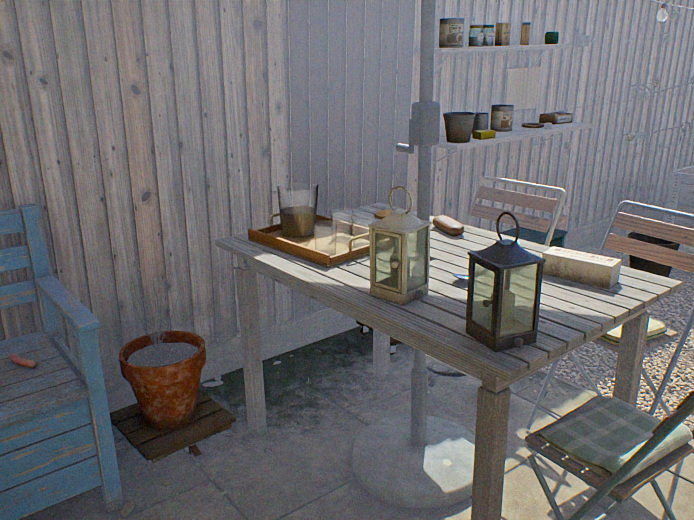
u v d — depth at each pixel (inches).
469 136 117.36
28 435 69.46
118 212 91.18
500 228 147.64
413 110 69.73
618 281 67.51
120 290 94.07
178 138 94.15
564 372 109.14
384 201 122.63
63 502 79.51
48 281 81.10
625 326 69.60
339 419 95.64
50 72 81.54
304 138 107.84
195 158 96.53
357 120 113.92
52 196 85.07
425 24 66.61
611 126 165.19
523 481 81.71
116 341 96.10
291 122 104.92
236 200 102.43
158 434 86.65
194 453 86.37
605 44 154.39
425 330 57.12
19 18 77.59
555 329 56.88
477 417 55.61
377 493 78.60
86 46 83.29
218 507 78.13
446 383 105.10
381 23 111.48
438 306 62.18
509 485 81.02
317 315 119.10
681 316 128.55
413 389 80.79
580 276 67.24
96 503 79.24
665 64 173.79
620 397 72.02
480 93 131.24
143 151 91.31
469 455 82.81
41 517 77.07
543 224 97.10
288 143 106.42
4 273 83.84
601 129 162.43
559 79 146.67
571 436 58.57
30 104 81.01
